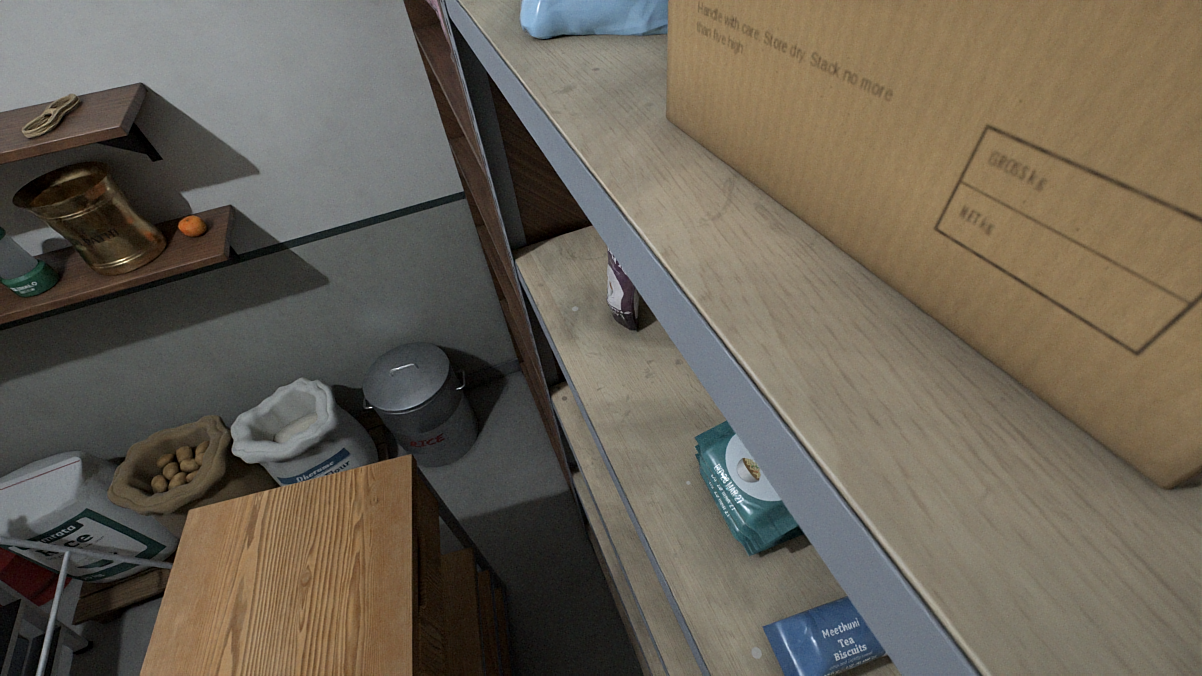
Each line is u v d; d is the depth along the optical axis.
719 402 0.236
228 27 1.296
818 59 0.212
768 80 0.242
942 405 0.185
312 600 1.002
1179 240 0.133
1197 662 0.131
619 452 0.675
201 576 1.050
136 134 1.365
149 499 1.719
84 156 1.364
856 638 0.473
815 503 0.183
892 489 0.166
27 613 1.645
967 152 0.172
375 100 1.534
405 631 0.953
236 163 1.509
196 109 1.386
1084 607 0.141
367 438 2.154
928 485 0.166
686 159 0.306
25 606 1.583
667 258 0.249
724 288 0.232
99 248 1.323
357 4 1.362
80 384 1.793
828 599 0.543
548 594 1.905
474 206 1.851
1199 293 0.133
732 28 0.250
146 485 1.812
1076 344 0.164
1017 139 0.157
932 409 0.184
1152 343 0.146
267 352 1.990
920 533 0.157
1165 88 0.124
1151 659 0.132
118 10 1.202
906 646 0.160
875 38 0.186
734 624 0.535
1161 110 0.126
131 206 1.368
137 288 1.645
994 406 0.183
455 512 2.142
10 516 1.615
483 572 1.725
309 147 1.554
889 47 0.182
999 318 0.184
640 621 1.336
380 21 1.407
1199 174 0.125
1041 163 0.154
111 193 1.299
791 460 0.189
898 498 0.164
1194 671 0.130
